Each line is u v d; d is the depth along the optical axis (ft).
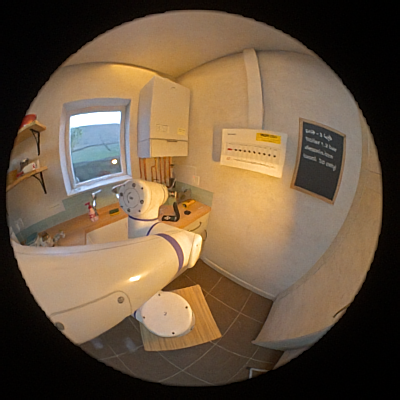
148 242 0.479
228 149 2.125
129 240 0.428
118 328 1.192
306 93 0.660
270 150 1.579
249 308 2.302
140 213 0.816
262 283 2.633
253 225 2.537
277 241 2.131
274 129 1.559
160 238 0.589
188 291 1.508
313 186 1.300
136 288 0.245
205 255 4.336
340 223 0.848
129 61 1.062
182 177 3.887
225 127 2.277
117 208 2.743
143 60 1.223
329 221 1.092
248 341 1.064
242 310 2.290
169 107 2.193
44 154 0.723
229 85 1.699
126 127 2.603
